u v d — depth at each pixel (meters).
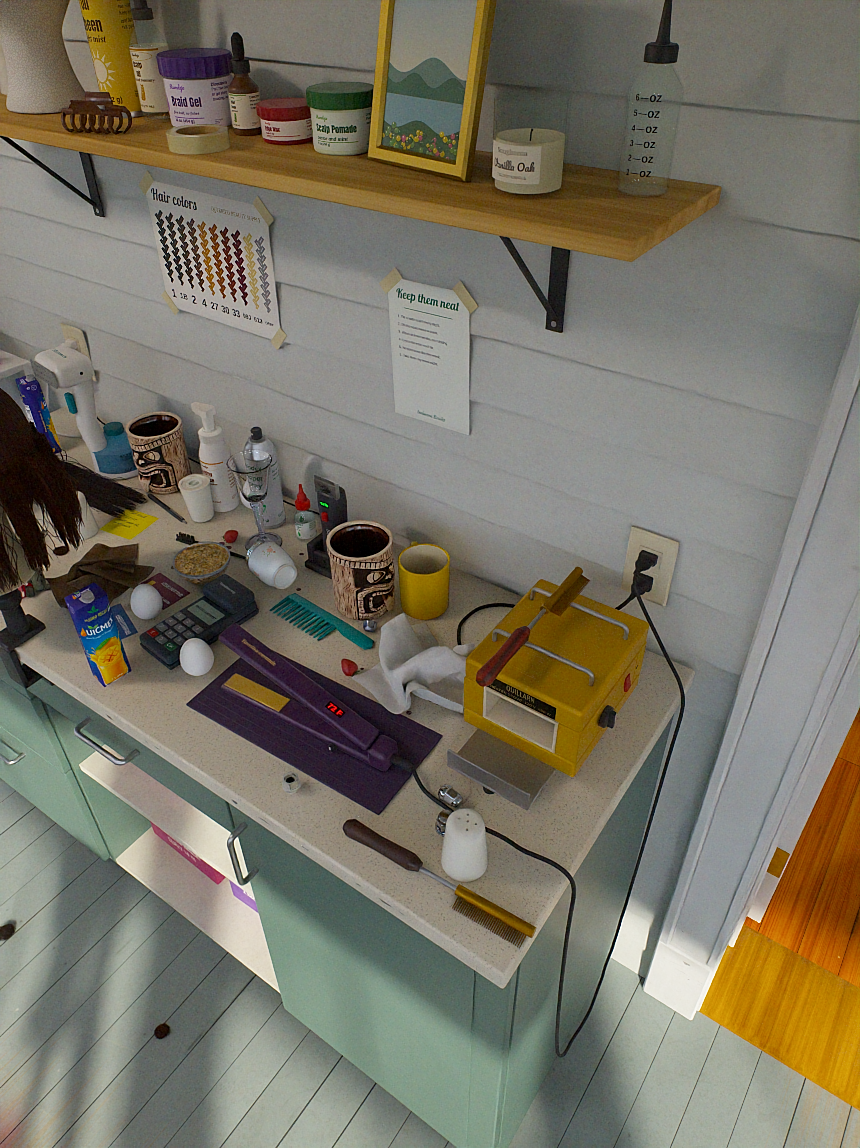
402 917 0.956
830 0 0.744
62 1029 1.696
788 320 0.899
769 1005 1.713
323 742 1.125
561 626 1.110
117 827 1.844
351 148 0.979
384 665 1.183
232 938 1.731
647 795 1.342
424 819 1.034
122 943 1.835
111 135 1.086
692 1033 1.678
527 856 0.993
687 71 0.833
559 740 1.039
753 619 1.128
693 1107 1.575
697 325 0.968
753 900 1.690
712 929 1.509
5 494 1.080
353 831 0.999
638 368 1.033
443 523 1.397
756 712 1.185
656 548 1.154
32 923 1.874
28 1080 1.623
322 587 1.388
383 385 1.313
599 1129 1.548
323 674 1.231
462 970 1.029
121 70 1.138
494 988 1.009
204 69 1.045
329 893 1.155
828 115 0.782
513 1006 1.050
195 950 1.821
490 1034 1.091
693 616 1.193
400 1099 1.488
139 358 1.666
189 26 1.162
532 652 1.072
